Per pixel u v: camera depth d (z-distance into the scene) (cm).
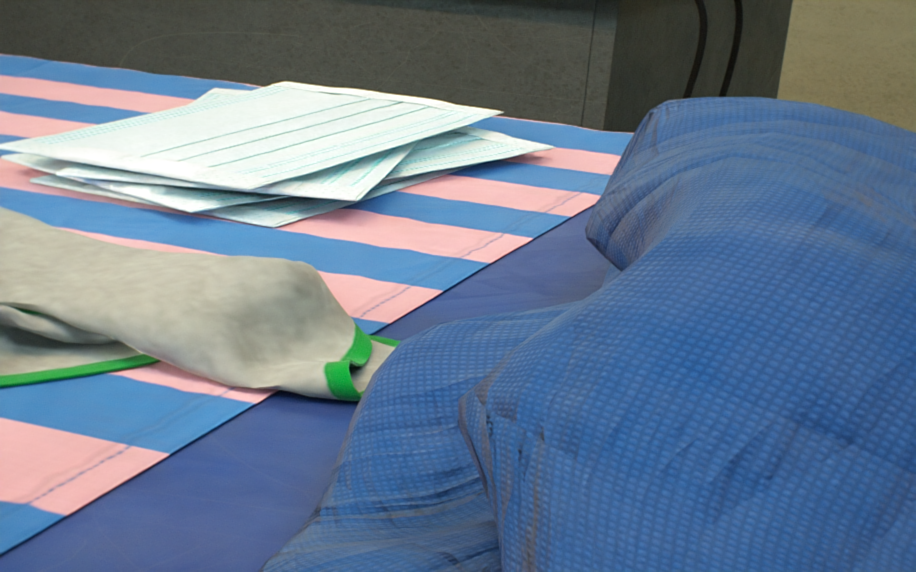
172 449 37.3
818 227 26.7
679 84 179.4
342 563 26.9
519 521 22.8
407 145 64.6
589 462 23.3
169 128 63.2
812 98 328.5
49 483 35.2
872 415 24.6
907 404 24.7
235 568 32.1
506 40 160.3
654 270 26.1
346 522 30.6
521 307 48.9
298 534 30.5
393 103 69.6
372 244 54.3
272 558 28.6
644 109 170.1
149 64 175.4
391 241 54.8
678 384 24.4
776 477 23.7
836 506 23.7
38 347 42.7
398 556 26.5
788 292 25.4
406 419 32.2
